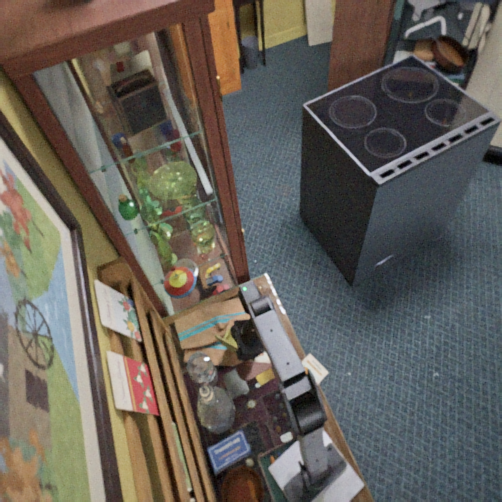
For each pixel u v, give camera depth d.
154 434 0.719
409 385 2.112
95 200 0.973
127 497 0.582
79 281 0.669
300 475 1.087
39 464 0.373
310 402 0.811
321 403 0.799
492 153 2.779
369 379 2.151
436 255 2.516
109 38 0.703
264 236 2.745
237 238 1.320
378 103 2.004
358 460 1.949
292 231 2.742
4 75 0.705
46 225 0.623
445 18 3.945
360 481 1.073
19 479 0.335
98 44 0.703
